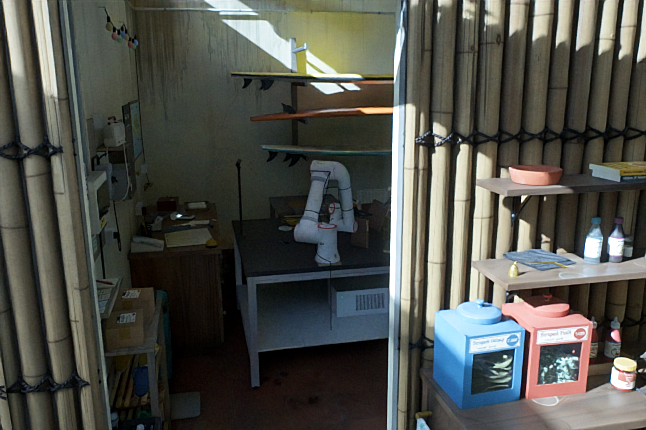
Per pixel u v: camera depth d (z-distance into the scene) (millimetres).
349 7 5098
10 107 1579
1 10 1530
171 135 5021
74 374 1776
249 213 5329
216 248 3773
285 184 5339
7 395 1731
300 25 5043
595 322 1980
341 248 3757
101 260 2725
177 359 3875
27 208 1657
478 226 1951
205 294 3829
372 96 5326
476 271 1989
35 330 1717
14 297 1677
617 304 2144
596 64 1922
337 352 3959
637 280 2143
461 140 1859
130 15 4660
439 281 1960
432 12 1779
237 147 5167
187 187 5153
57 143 1605
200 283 3805
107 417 1908
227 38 4938
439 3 1756
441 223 1912
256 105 5119
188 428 3105
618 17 1912
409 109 1801
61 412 1787
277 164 5280
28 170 1607
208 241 3777
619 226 1877
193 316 3846
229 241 5348
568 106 1941
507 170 1921
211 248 3772
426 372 1959
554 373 1826
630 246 1961
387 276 4775
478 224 1950
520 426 1651
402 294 1952
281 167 5295
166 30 4820
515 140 1902
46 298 1698
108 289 2265
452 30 1774
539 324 1753
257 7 4933
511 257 1932
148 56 4836
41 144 1600
